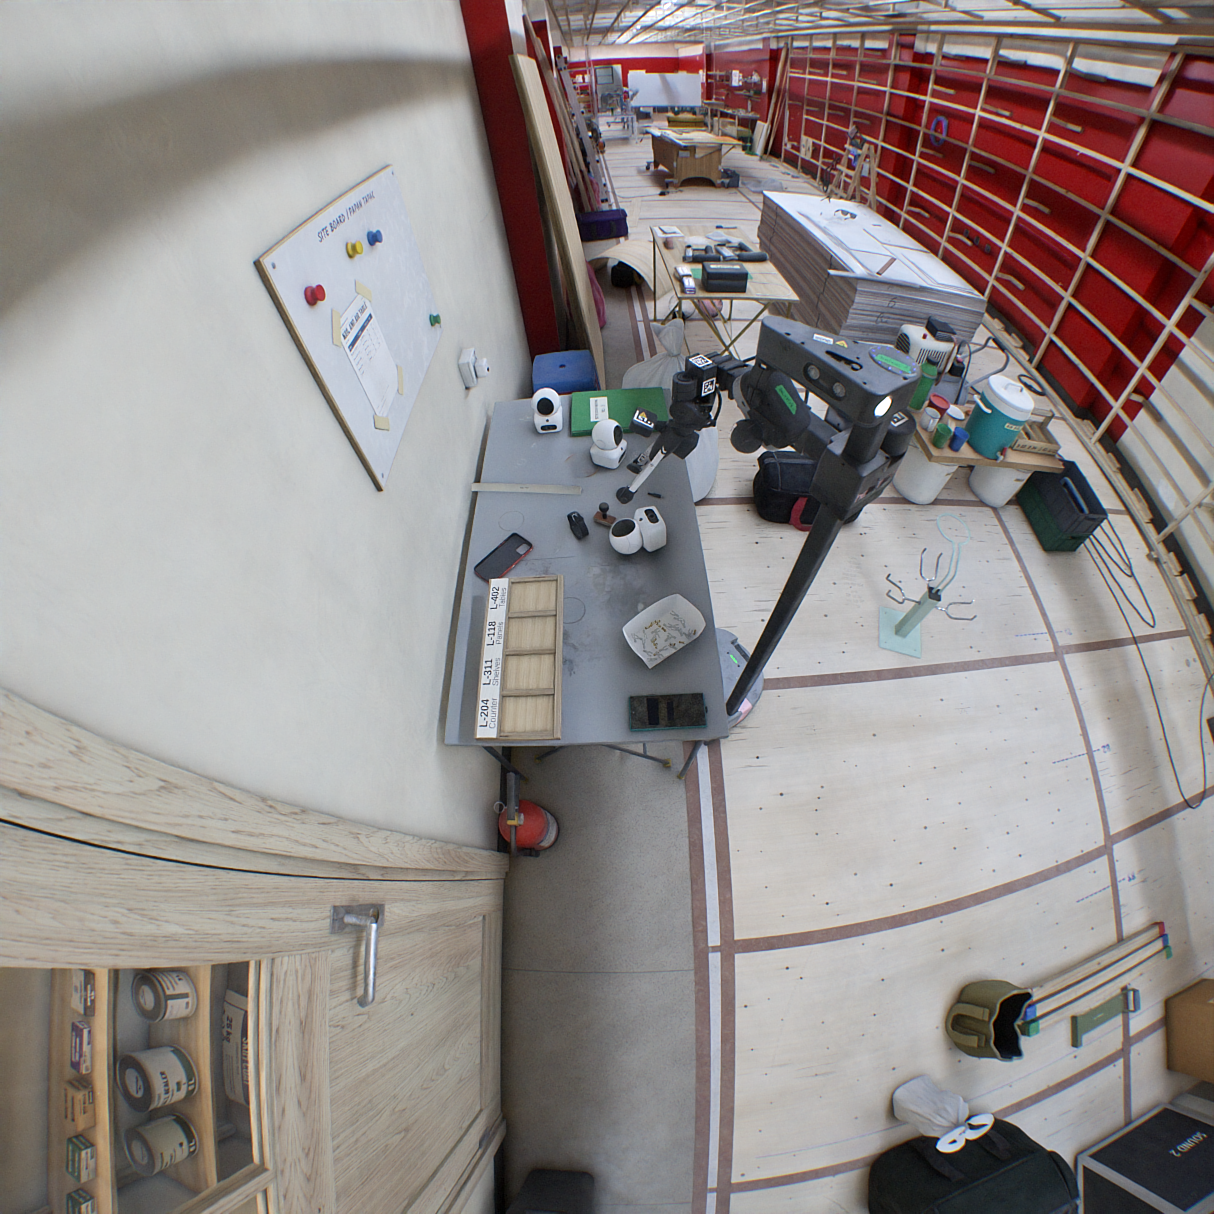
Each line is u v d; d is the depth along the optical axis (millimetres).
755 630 1844
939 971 1130
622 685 1014
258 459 497
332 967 554
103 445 278
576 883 1472
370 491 790
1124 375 1811
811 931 1294
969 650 1676
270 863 466
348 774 676
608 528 1221
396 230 782
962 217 2773
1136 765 1261
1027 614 1708
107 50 129
